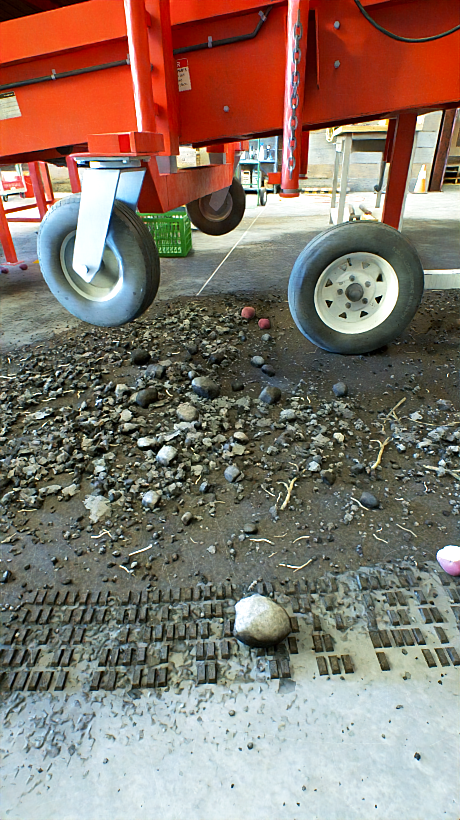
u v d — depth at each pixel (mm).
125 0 1229
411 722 669
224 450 1233
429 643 775
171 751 641
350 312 1786
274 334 2045
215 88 1540
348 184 8324
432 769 618
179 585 882
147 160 1256
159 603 850
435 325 2128
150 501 1056
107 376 1689
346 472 1172
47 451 1245
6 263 3412
